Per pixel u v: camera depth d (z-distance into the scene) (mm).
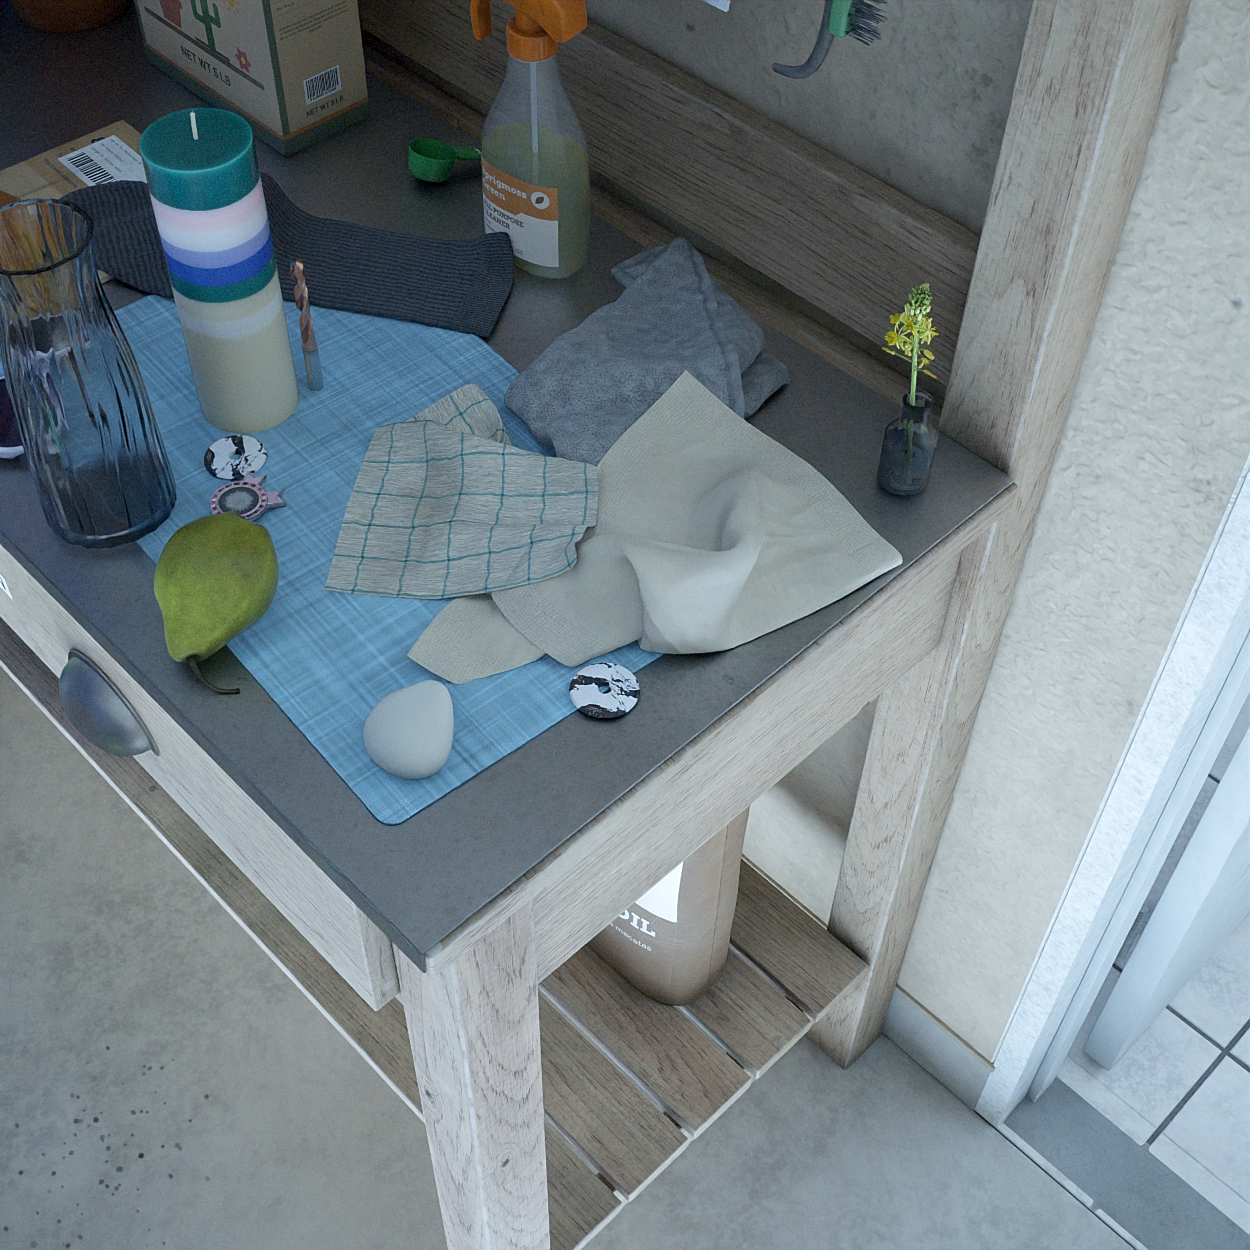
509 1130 1074
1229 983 1791
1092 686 1203
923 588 1107
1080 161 878
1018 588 1205
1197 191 913
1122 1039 1656
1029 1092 1688
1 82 1331
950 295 1051
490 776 887
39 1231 1595
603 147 1234
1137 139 894
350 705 915
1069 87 858
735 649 948
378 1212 1613
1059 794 1301
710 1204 1623
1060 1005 1505
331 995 1508
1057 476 1113
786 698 1041
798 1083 1708
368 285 1155
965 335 1011
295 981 1525
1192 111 888
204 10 1235
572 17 1025
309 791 879
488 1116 1032
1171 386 1000
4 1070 1704
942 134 1026
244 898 1574
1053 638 1206
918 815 1354
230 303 980
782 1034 1489
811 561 991
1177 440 1019
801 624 962
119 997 1761
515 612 947
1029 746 1297
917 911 1543
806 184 1094
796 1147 1662
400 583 974
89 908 1832
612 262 1185
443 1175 1166
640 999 1510
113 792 1934
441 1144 1116
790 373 1108
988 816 1390
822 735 1129
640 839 1000
